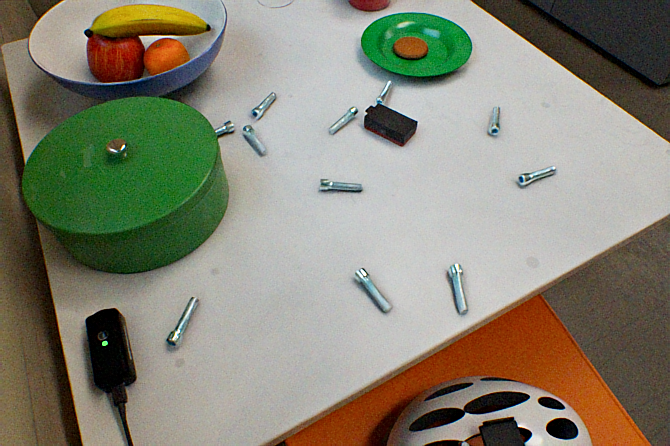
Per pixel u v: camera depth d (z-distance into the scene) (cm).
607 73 189.0
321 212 53.8
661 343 120.9
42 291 55.5
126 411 40.7
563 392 68.5
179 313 46.3
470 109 64.4
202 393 41.6
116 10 59.3
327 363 43.2
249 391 41.7
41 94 66.8
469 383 59.7
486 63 70.7
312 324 45.5
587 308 126.9
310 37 75.1
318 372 42.7
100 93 56.2
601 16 188.8
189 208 45.8
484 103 65.1
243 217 53.4
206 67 61.1
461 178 56.8
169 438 39.4
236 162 58.6
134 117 52.0
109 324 42.7
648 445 63.1
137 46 62.3
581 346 120.5
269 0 82.0
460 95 66.2
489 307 46.5
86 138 50.0
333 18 78.4
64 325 45.6
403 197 55.1
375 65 70.5
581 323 124.3
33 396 42.0
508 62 70.8
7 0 120.8
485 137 61.1
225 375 42.6
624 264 135.2
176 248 48.3
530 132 61.6
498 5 220.7
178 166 47.5
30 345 46.0
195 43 69.0
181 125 51.2
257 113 62.5
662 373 116.3
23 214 60.8
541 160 58.5
